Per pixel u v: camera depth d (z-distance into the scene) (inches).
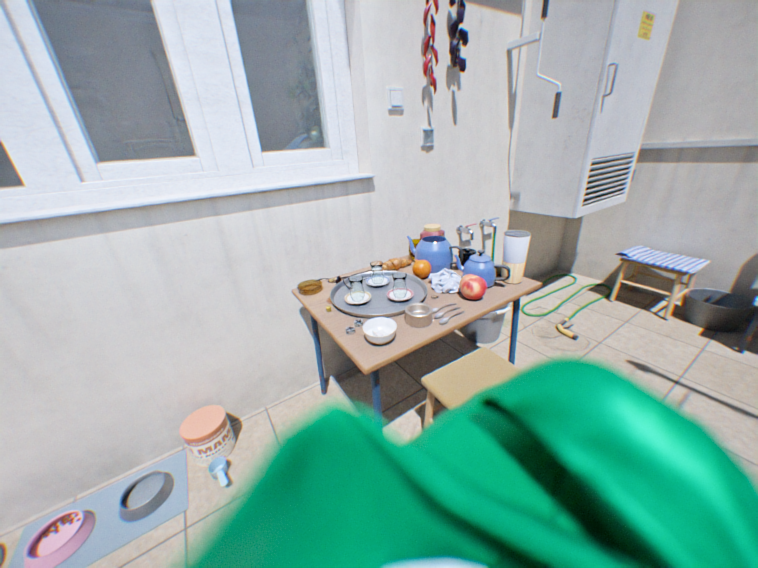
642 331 66.20
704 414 46.18
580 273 94.46
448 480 3.30
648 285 80.50
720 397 48.85
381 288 44.69
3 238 30.21
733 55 58.94
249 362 49.18
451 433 7.70
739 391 49.69
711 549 3.81
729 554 3.72
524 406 5.80
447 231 65.55
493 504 3.26
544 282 90.71
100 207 32.64
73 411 37.93
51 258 32.57
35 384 35.07
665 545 4.01
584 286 86.35
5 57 29.50
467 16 51.84
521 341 65.79
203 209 38.99
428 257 48.03
